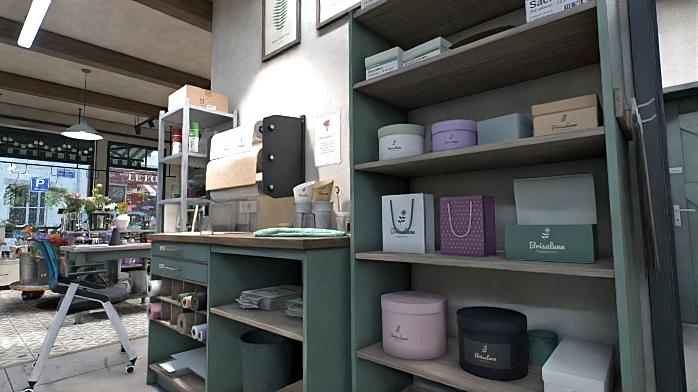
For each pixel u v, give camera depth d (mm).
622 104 865
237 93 2830
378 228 1472
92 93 5424
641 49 1149
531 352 1200
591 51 1112
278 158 2098
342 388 1345
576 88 1235
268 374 1593
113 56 4173
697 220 3262
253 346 1586
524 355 1094
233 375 1764
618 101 851
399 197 1370
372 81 1342
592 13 908
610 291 1142
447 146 1212
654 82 1125
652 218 1011
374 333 1412
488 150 1037
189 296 1819
